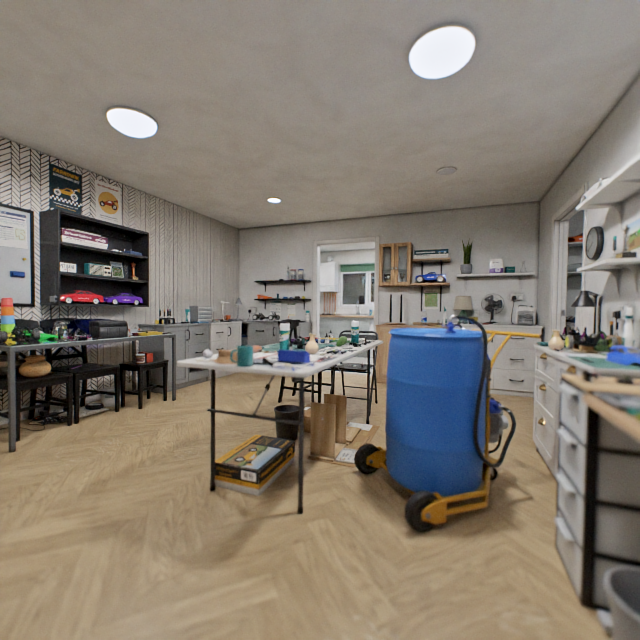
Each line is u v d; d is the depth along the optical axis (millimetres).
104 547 1423
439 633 1061
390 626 1082
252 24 1696
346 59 1924
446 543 1473
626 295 2111
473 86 2141
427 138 2790
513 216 4424
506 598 1193
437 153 3052
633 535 1119
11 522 1582
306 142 2881
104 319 3498
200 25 1705
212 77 2087
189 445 2498
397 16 1640
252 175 3603
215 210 4896
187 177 3679
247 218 5305
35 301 3112
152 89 2208
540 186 3817
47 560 1347
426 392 1662
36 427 2833
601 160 2518
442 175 3543
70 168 3371
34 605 1143
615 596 885
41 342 2571
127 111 2402
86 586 1223
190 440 2593
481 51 1853
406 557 1387
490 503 1786
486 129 2642
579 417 1220
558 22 1662
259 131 2712
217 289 5510
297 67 1992
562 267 3646
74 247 3274
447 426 1638
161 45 1838
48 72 2060
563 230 3636
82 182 3482
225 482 1904
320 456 2288
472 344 1672
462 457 1648
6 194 2895
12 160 2929
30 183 3056
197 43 1821
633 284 2031
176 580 1255
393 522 1615
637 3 1556
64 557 1364
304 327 5259
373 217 5108
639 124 2005
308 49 1854
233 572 1297
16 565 1319
